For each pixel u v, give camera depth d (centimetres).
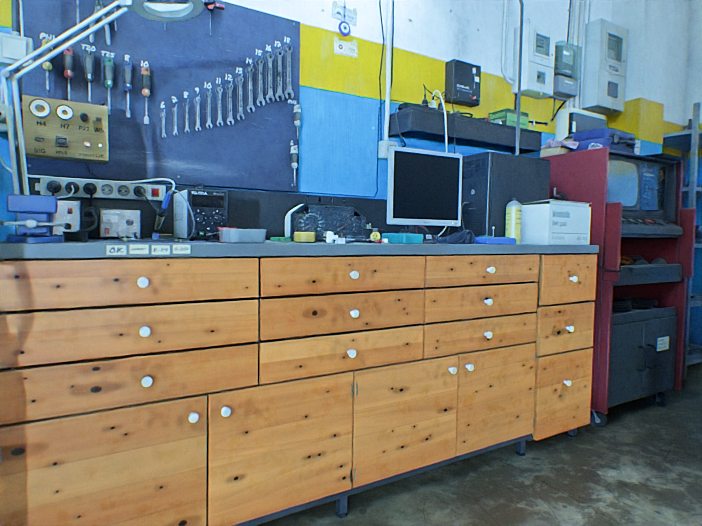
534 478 181.3
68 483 108.7
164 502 119.9
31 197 100.3
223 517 128.1
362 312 148.2
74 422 108.7
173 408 120.0
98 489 112.0
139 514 117.0
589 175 227.4
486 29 258.1
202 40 179.5
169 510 120.7
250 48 189.2
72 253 106.4
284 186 199.6
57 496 107.7
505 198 210.8
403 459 159.6
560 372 202.0
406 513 157.1
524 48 262.8
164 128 172.4
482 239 186.2
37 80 153.5
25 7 150.9
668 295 262.4
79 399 109.0
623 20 309.6
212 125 183.0
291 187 201.3
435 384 165.5
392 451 157.0
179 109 176.5
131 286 113.5
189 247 119.4
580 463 194.0
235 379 128.0
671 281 250.7
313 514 155.7
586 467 190.7
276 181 197.7
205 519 125.6
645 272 231.8
